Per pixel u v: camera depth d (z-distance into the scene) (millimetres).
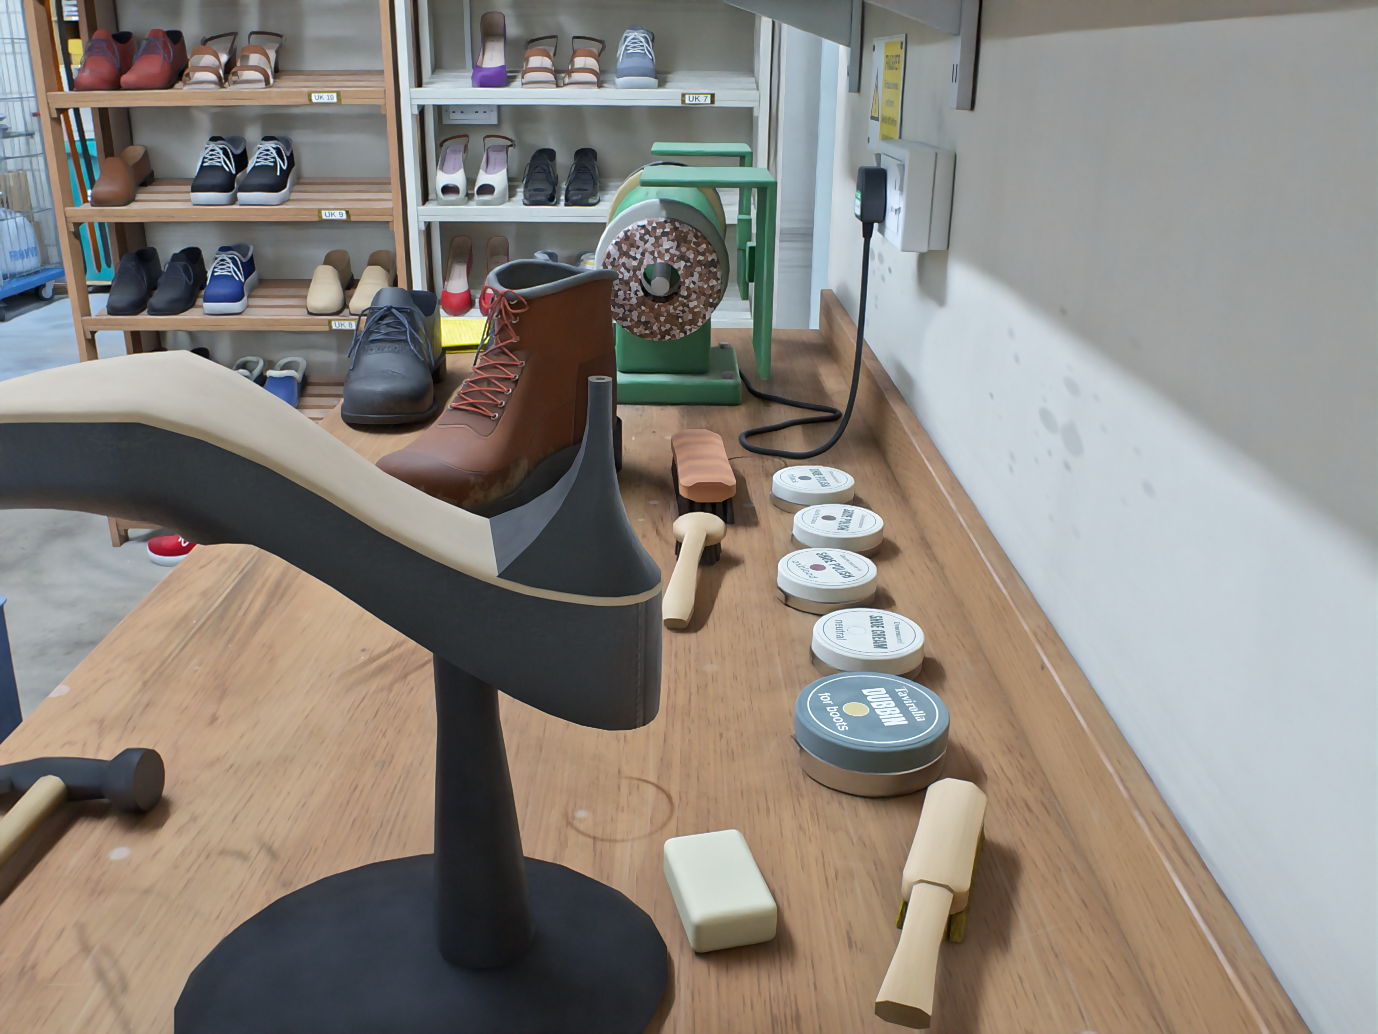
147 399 351
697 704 712
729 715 701
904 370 1185
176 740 664
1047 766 636
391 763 647
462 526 427
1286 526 429
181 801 609
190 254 3144
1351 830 382
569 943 484
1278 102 434
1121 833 526
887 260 1287
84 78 2732
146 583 2934
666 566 907
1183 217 521
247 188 2826
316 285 3009
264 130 3101
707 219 1171
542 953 476
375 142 3115
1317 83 406
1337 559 394
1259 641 449
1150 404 559
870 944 517
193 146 3115
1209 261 495
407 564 394
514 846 460
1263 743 444
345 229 3200
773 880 558
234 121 3092
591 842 584
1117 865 530
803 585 825
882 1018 452
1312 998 402
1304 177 416
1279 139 434
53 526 3286
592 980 467
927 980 456
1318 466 407
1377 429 371
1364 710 376
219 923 522
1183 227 521
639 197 1261
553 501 420
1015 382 789
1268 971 418
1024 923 530
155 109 3078
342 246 3218
